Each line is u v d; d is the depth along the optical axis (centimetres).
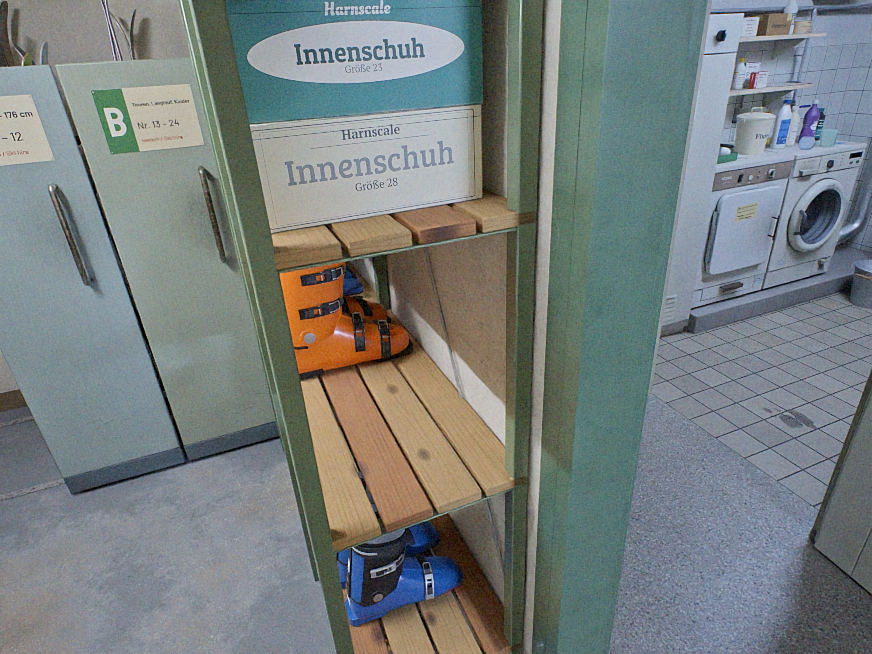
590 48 54.0
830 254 355.3
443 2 63.5
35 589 186.7
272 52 59.4
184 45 253.9
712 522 197.2
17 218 179.6
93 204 186.3
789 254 338.8
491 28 71.0
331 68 62.2
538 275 73.8
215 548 198.5
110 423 219.5
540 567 94.3
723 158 292.8
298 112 62.9
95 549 201.1
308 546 175.7
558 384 74.6
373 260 145.6
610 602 104.0
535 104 63.7
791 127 326.3
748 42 332.2
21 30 229.8
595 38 53.0
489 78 74.3
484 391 101.2
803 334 316.6
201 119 188.5
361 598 110.6
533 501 91.6
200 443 238.6
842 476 169.3
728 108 347.1
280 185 64.1
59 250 188.0
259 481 229.2
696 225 292.3
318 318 113.2
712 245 304.2
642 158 59.1
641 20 52.4
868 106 377.3
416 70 65.6
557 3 57.7
